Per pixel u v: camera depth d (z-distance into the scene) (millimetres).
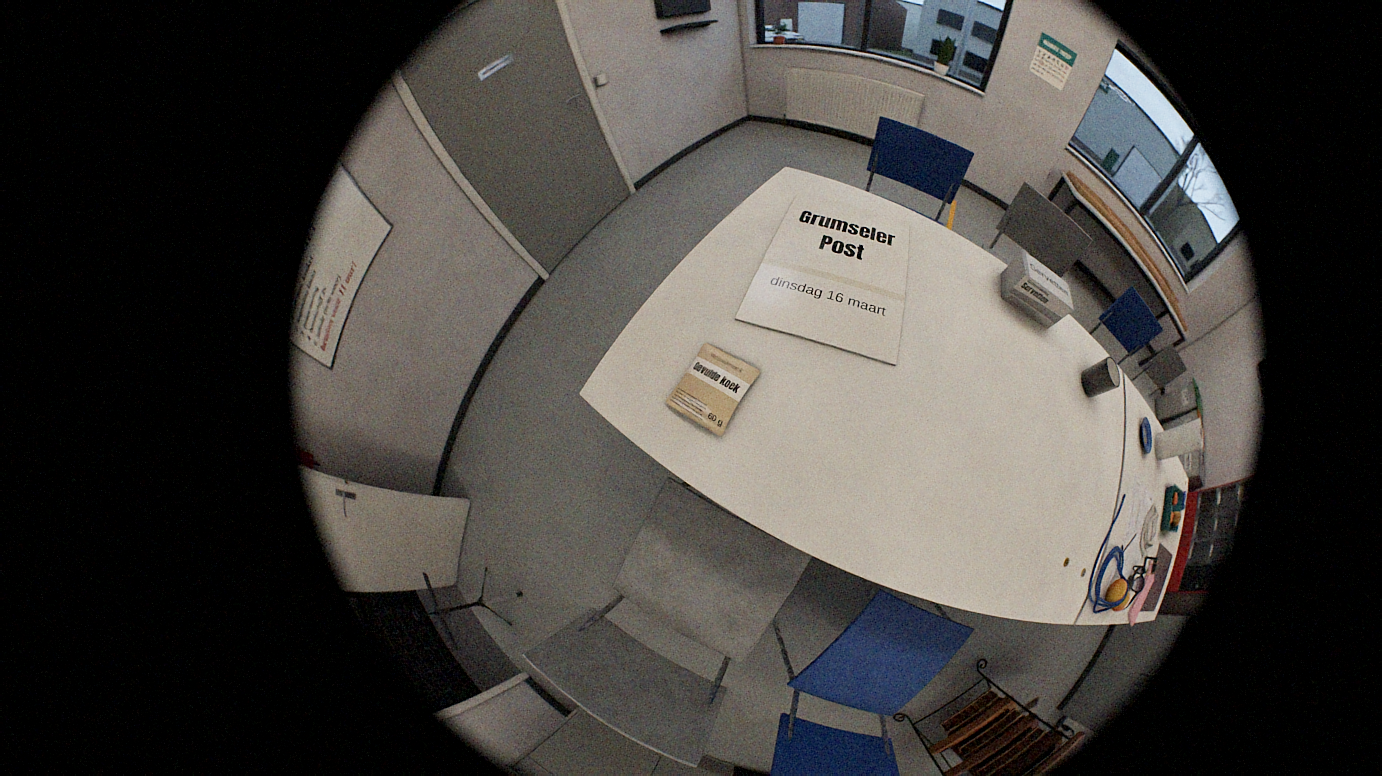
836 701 386
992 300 497
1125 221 811
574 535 955
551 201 1224
